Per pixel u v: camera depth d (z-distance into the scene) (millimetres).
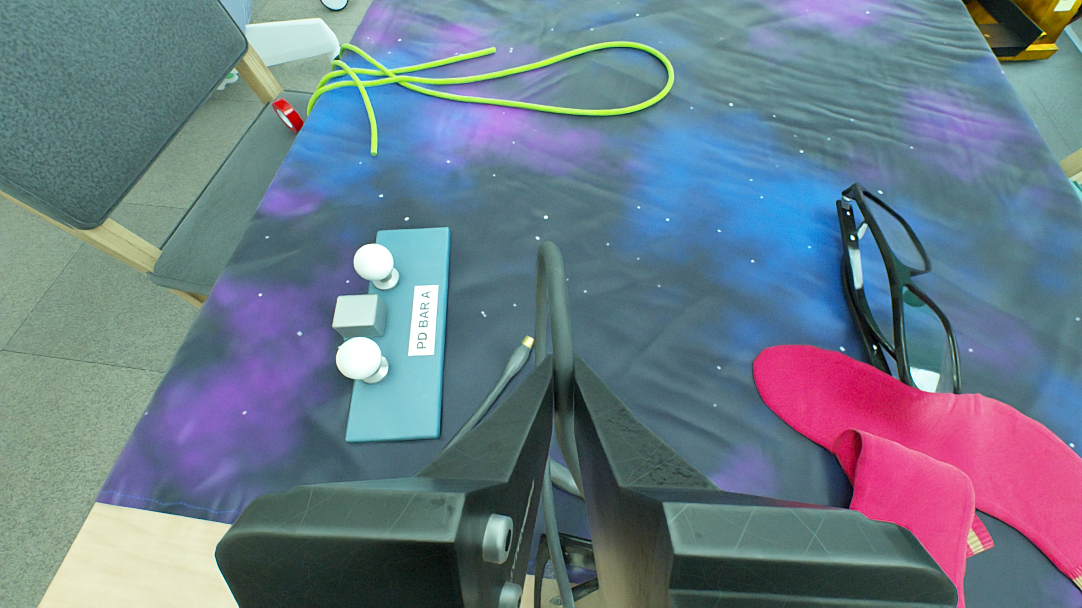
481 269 303
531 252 309
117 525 232
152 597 216
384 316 272
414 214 327
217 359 275
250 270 306
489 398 253
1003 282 289
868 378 241
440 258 297
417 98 391
